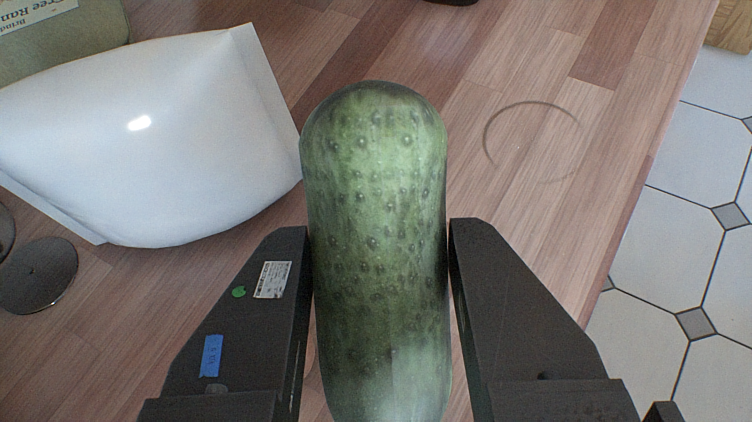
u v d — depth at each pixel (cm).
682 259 122.9
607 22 41.1
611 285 121.9
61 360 32.9
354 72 41.7
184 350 14.7
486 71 40.1
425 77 40.6
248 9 46.8
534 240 33.1
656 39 39.7
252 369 14.0
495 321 14.8
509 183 35.2
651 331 116.0
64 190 26.4
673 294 119.2
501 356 13.9
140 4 48.9
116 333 33.4
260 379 13.8
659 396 109.6
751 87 143.4
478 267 16.5
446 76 40.4
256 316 15.5
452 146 37.2
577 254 32.3
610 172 34.7
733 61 148.2
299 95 41.2
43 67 39.5
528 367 13.6
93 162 24.9
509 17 42.6
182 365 14.3
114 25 40.3
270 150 31.4
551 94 38.4
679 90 37.3
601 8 41.8
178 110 24.5
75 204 28.0
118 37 40.6
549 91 38.5
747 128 137.7
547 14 42.2
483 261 16.7
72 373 32.5
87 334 33.6
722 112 140.7
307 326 17.8
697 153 135.7
